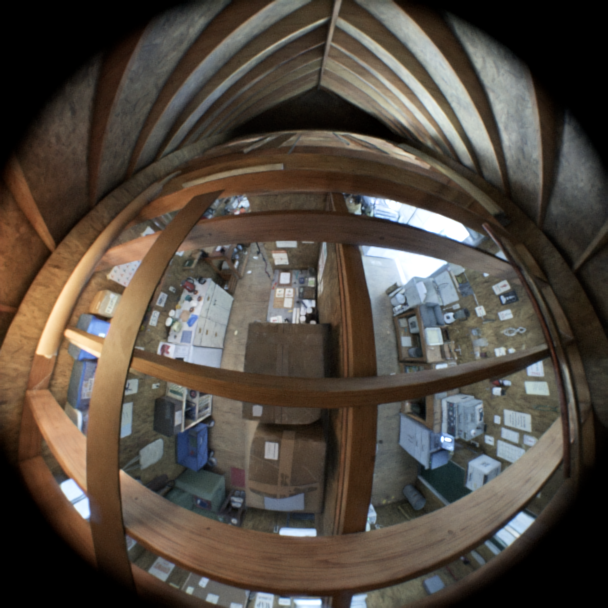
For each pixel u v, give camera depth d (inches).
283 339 19.59
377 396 8.66
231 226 17.71
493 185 27.34
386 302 107.09
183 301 68.67
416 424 57.41
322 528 12.25
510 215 23.94
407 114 33.06
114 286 31.80
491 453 22.61
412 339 87.62
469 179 36.17
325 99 67.26
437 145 42.35
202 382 8.94
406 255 128.21
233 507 44.81
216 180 24.27
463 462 32.18
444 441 41.55
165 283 58.54
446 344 59.11
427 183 32.83
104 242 15.95
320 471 12.28
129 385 35.58
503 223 26.86
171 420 43.29
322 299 46.28
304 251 62.28
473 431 29.84
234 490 54.20
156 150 28.12
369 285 112.93
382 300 107.75
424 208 27.69
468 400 40.00
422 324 67.06
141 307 11.12
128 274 37.26
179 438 53.83
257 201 37.20
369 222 16.42
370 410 12.68
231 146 56.26
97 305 22.49
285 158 32.94
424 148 55.25
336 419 17.80
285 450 13.36
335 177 25.04
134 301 11.44
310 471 12.28
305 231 19.19
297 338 19.64
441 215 27.85
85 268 12.94
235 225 17.61
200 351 68.10
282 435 14.77
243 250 120.57
